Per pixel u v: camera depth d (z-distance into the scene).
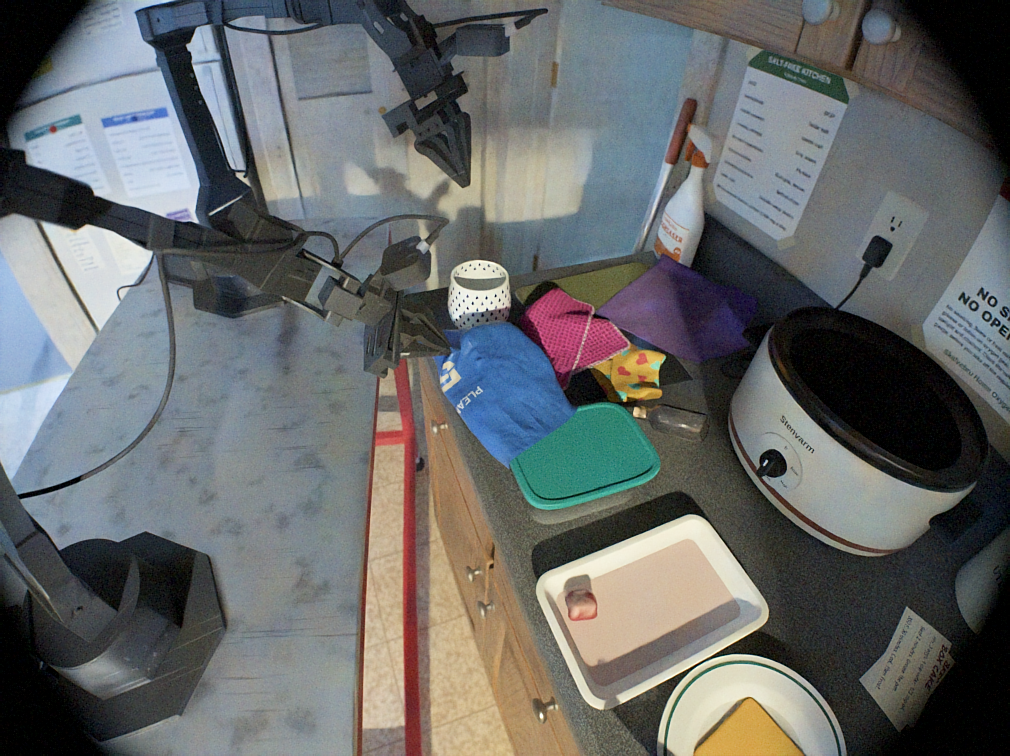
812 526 0.529
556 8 1.532
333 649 0.423
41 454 0.551
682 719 0.401
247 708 0.380
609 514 0.572
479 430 0.579
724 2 0.442
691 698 0.413
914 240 0.589
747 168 0.836
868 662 0.443
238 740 0.360
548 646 0.463
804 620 0.480
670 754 0.379
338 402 0.643
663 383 0.735
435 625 1.308
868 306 0.681
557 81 1.674
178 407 0.623
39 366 1.957
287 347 0.719
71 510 0.500
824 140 0.681
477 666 1.235
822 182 0.705
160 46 0.555
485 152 1.947
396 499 1.592
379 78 1.643
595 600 0.476
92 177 1.416
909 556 0.531
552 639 0.466
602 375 0.738
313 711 0.384
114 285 1.678
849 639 0.463
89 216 0.277
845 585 0.508
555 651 0.458
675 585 0.506
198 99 0.637
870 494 0.459
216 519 0.510
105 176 1.433
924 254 0.583
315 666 0.411
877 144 0.605
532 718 0.690
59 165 1.344
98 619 0.336
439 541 1.491
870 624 0.473
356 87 1.641
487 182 2.024
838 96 0.638
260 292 0.799
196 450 0.575
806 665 0.446
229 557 0.480
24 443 1.648
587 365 0.751
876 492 0.454
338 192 1.876
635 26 1.628
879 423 0.610
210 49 1.327
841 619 0.479
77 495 0.515
